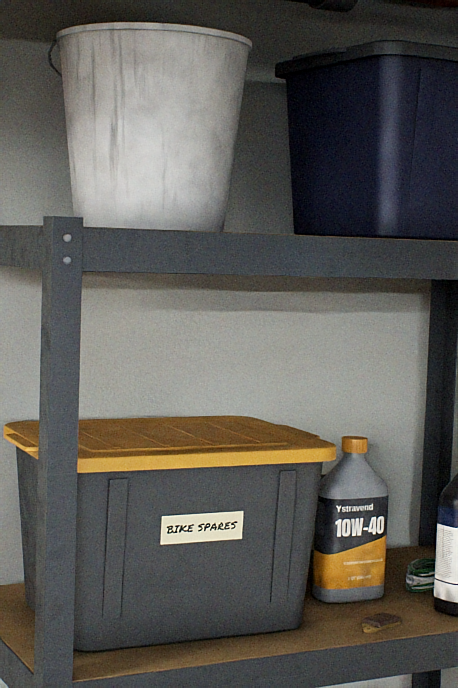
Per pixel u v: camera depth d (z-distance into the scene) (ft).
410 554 6.717
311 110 5.649
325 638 5.220
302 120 5.724
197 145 5.134
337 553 5.705
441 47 5.160
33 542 5.337
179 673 4.798
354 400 6.825
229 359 6.459
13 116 5.833
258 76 6.380
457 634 5.385
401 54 5.084
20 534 6.042
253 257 4.772
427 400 6.869
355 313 6.775
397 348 6.919
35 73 5.861
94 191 5.185
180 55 5.022
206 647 5.051
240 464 5.006
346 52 5.287
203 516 5.026
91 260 4.481
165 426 5.636
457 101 5.297
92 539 4.845
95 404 6.151
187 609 5.067
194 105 5.090
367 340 6.826
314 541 5.797
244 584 5.158
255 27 6.347
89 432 5.358
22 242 4.750
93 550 4.854
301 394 6.671
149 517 4.930
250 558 5.150
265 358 6.553
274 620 5.246
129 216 5.133
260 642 5.138
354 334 6.785
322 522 5.723
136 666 4.797
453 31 6.887
